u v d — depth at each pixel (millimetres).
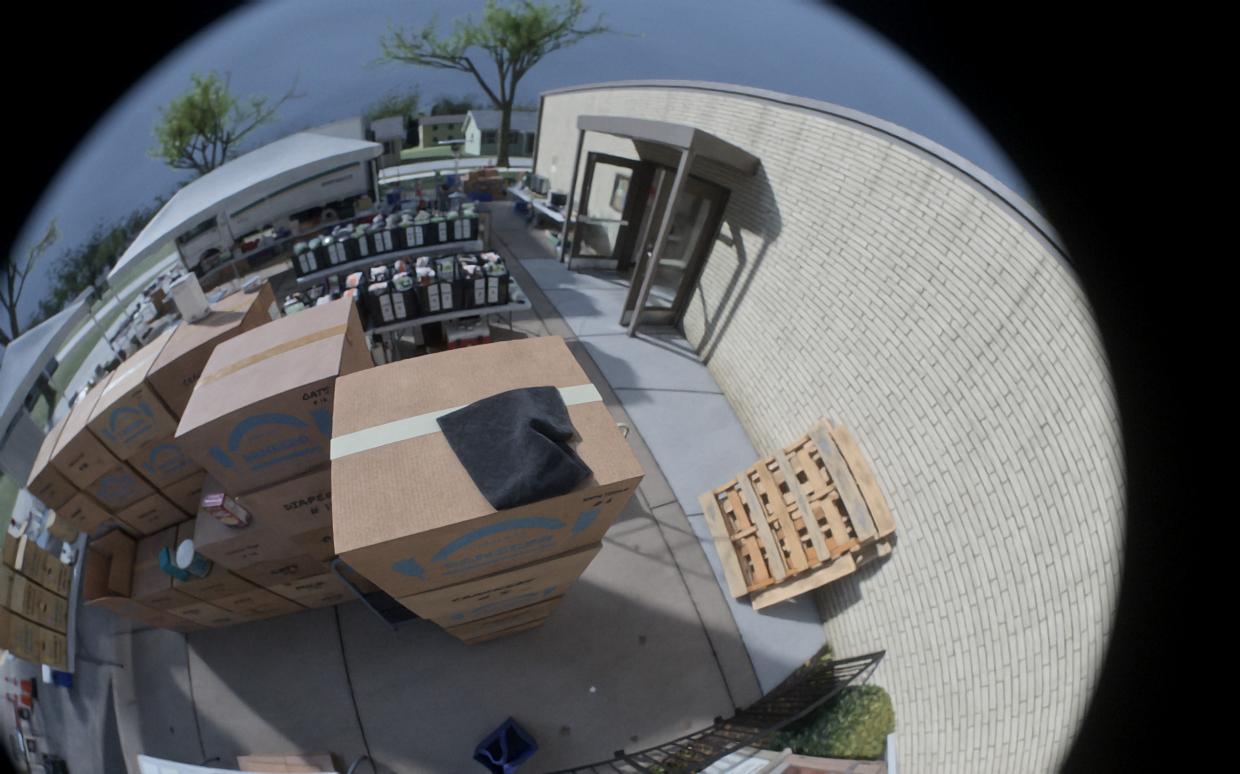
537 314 3880
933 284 773
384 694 1818
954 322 733
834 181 1081
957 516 1000
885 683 1442
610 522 712
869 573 1789
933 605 1150
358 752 1594
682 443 3037
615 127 2149
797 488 1988
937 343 933
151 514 1085
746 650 2154
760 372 2839
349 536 450
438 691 1879
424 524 472
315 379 598
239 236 4788
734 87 1100
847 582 2014
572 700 1931
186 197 1905
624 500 622
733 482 2480
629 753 1769
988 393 631
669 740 1816
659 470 2850
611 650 2108
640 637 2163
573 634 2143
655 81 1751
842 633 2009
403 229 3036
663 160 2720
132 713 1084
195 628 1645
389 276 2539
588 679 2005
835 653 2051
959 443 941
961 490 960
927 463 1232
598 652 2096
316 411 666
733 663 2094
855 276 1414
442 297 2592
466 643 1888
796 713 1353
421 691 1864
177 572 1053
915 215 607
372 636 1990
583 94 2953
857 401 1784
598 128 2370
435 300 2590
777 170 1545
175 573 1042
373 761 1582
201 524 994
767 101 993
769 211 1935
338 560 1290
